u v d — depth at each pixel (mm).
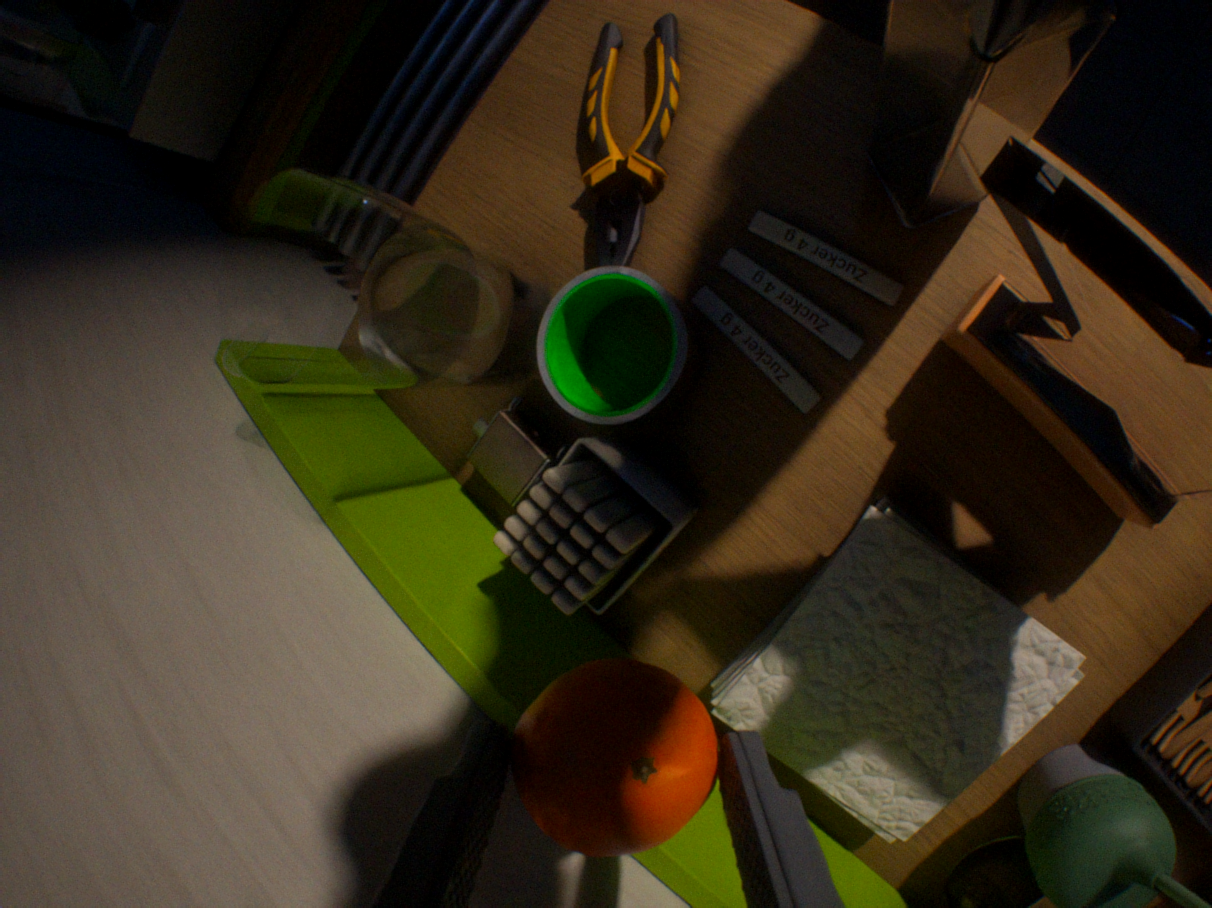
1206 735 187
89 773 126
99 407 251
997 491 256
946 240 257
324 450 334
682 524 289
